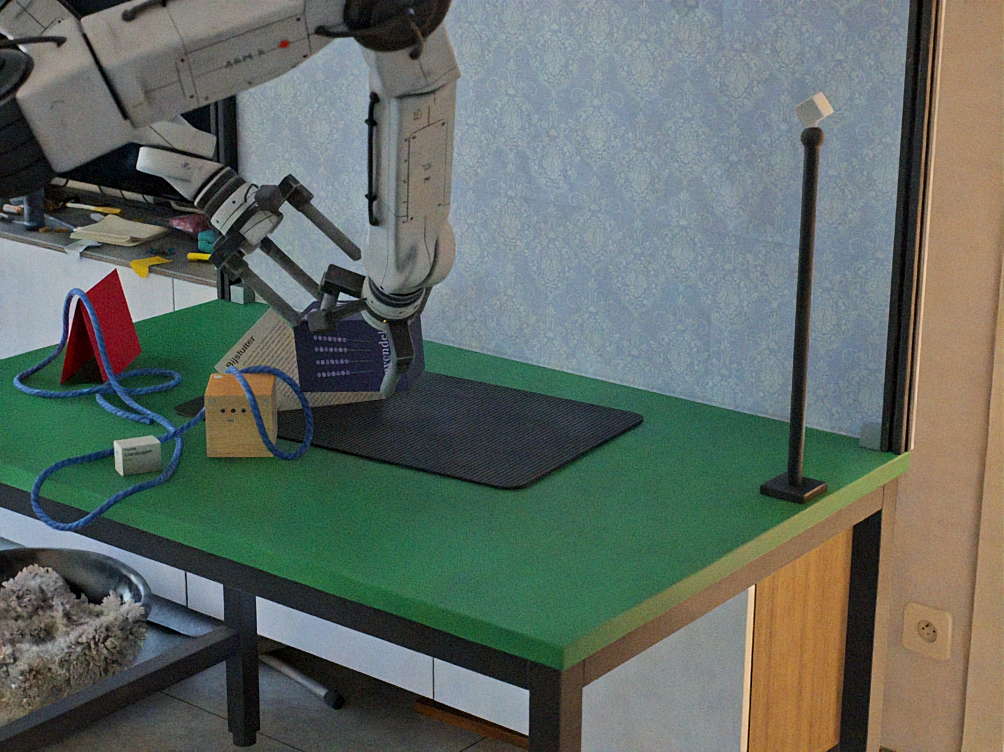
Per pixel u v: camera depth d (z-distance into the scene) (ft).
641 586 6.926
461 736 11.354
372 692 11.882
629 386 9.143
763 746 9.810
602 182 8.978
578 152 9.022
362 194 9.894
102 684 10.335
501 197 9.356
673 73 8.614
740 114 8.455
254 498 7.725
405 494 7.778
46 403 8.844
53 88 5.625
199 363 9.445
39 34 7.793
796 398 7.683
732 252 8.639
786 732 9.977
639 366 9.088
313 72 9.908
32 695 11.192
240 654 11.023
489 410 8.748
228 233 7.967
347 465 8.094
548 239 9.242
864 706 8.562
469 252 9.554
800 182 8.352
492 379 9.232
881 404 8.358
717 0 8.396
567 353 9.328
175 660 10.616
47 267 12.189
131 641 11.357
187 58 5.761
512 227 9.357
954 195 9.779
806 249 7.507
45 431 8.476
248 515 7.551
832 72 8.143
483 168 9.382
